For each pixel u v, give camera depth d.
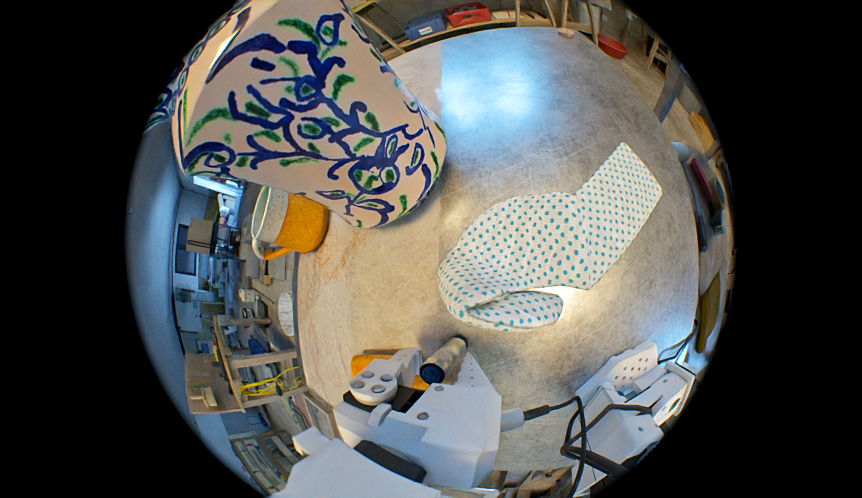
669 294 0.067
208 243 1.588
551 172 0.143
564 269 0.107
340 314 0.218
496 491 0.192
